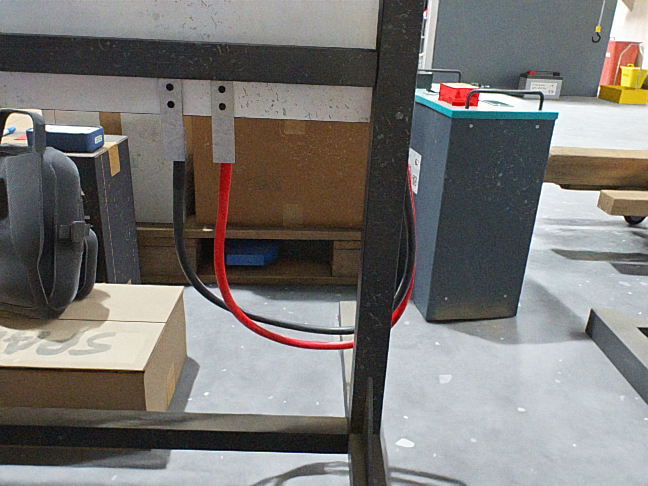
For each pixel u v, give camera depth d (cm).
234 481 79.4
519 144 110.6
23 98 59.1
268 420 73.6
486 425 92.8
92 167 102.3
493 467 84.1
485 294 123.1
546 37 514.6
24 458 81.8
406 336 117.7
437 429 91.3
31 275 82.7
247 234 131.9
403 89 55.0
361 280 63.2
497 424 93.1
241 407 94.3
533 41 515.8
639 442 90.5
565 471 83.9
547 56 521.0
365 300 64.1
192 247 132.5
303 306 127.8
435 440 88.9
